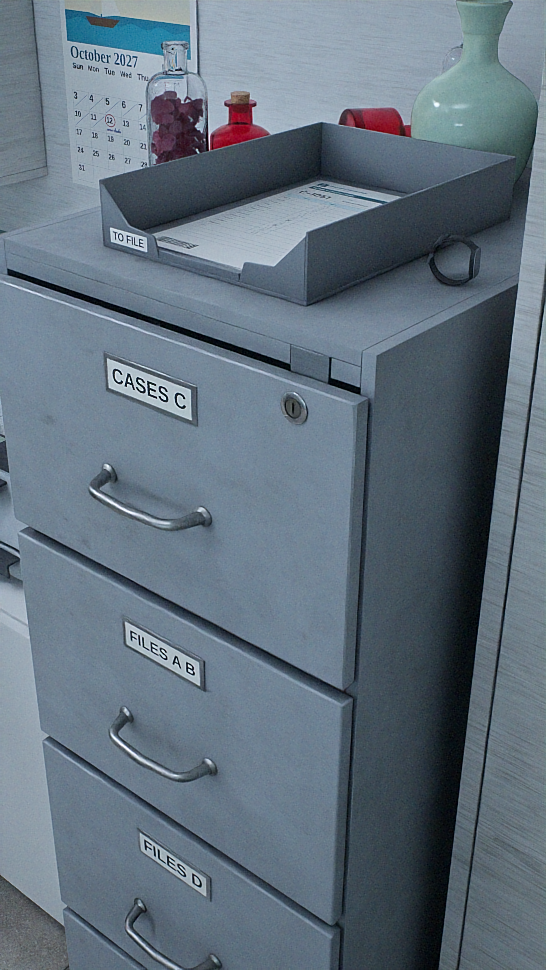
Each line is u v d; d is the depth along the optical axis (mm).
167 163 1153
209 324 1000
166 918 1418
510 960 1288
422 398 970
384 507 980
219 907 1324
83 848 1494
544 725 1123
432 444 1010
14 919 2032
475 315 995
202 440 1033
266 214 1203
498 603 1103
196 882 1333
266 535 1025
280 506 999
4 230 2167
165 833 1341
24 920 2030
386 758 1151
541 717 1122
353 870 1178
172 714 1236
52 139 1981
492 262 1088
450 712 1242
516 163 1254
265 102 1650
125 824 1396
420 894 1353
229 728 1176
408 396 950
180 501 1088
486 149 1228
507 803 1197
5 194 2123
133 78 1794
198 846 1306
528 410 1001
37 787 1788
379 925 1283
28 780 1800
